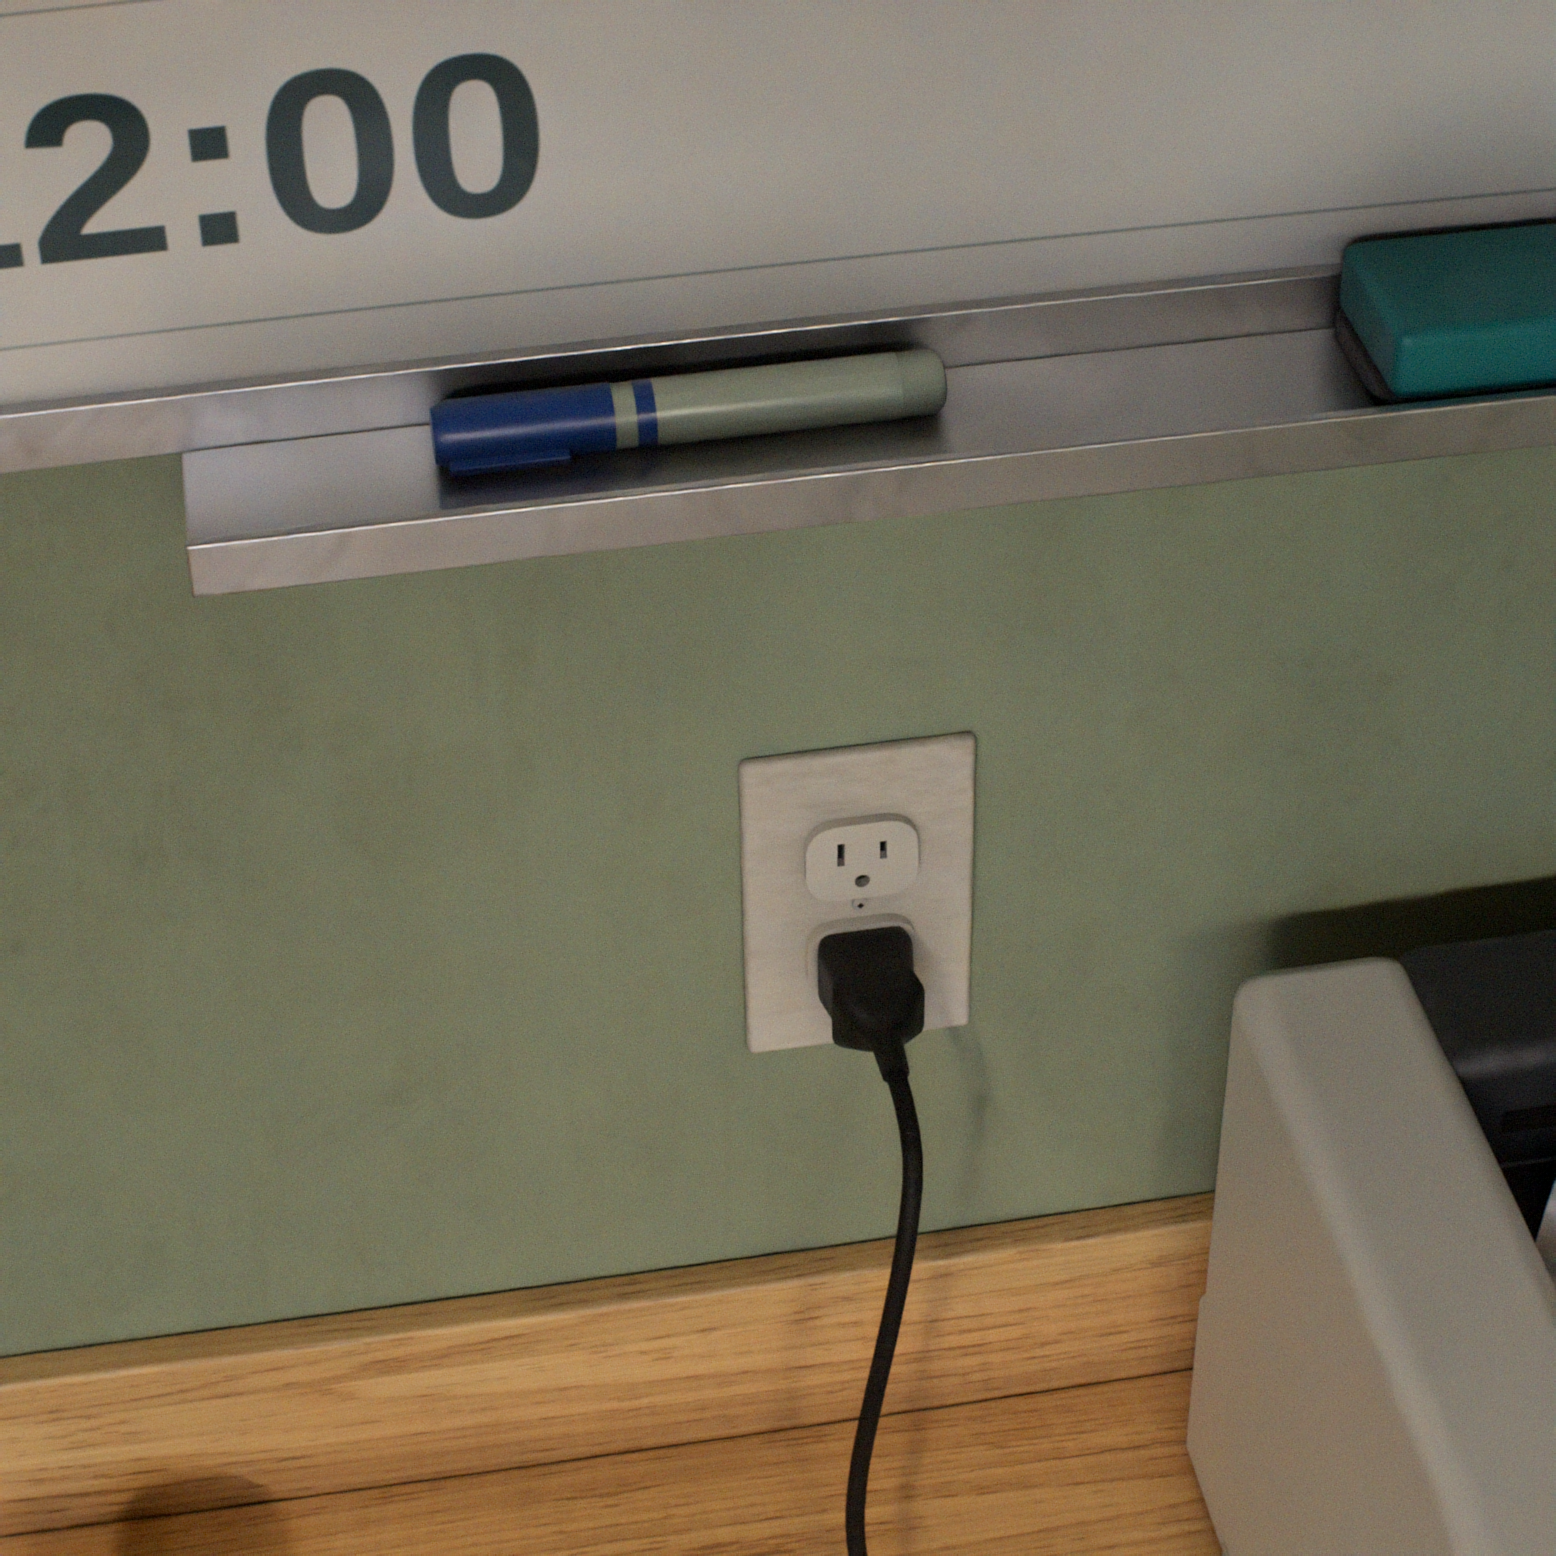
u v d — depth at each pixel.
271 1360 1.113
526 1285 1.134
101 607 0.945
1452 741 1.062
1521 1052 0.997
